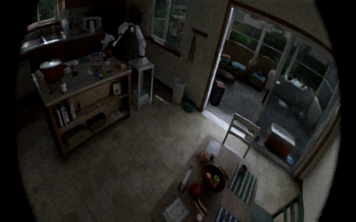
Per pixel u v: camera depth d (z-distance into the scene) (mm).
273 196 2446
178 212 1281
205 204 1379
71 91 1840
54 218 1580
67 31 3336
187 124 3324
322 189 1903
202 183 1528
